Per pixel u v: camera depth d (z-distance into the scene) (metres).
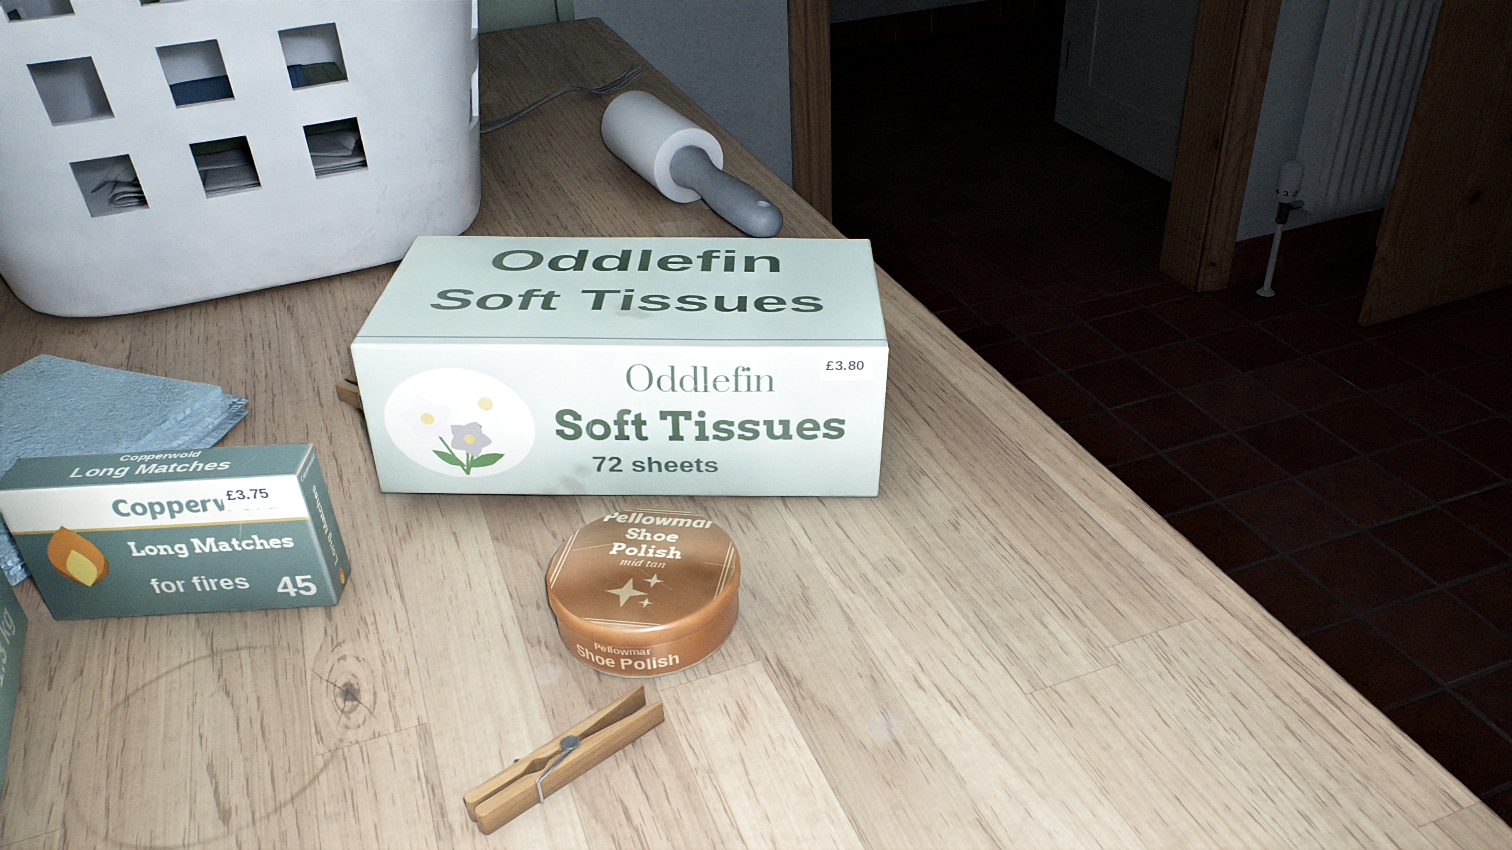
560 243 0.563
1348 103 2.356
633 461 0.507
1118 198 3.063
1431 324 2.446
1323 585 1.796
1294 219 2.615
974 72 4.020
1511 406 2.175
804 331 0.490
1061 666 0.429
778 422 0.496
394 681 0.438
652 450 0.503
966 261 2.794
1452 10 2.075
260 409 0.606
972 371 0.606
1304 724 0.401
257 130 0.652
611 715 0.409
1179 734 0.400
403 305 0.509
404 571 0.492
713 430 0.497
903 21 4.341
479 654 0.448
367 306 0.700
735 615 0.451
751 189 0.732
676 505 0.521
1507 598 1.753
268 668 0.447
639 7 1.863
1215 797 0.378
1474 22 2.111
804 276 0.534
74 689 0.442
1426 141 2.216
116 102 0.614
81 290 0.681
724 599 0.433
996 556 0.482
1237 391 2.261
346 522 0.522
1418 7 2.289
